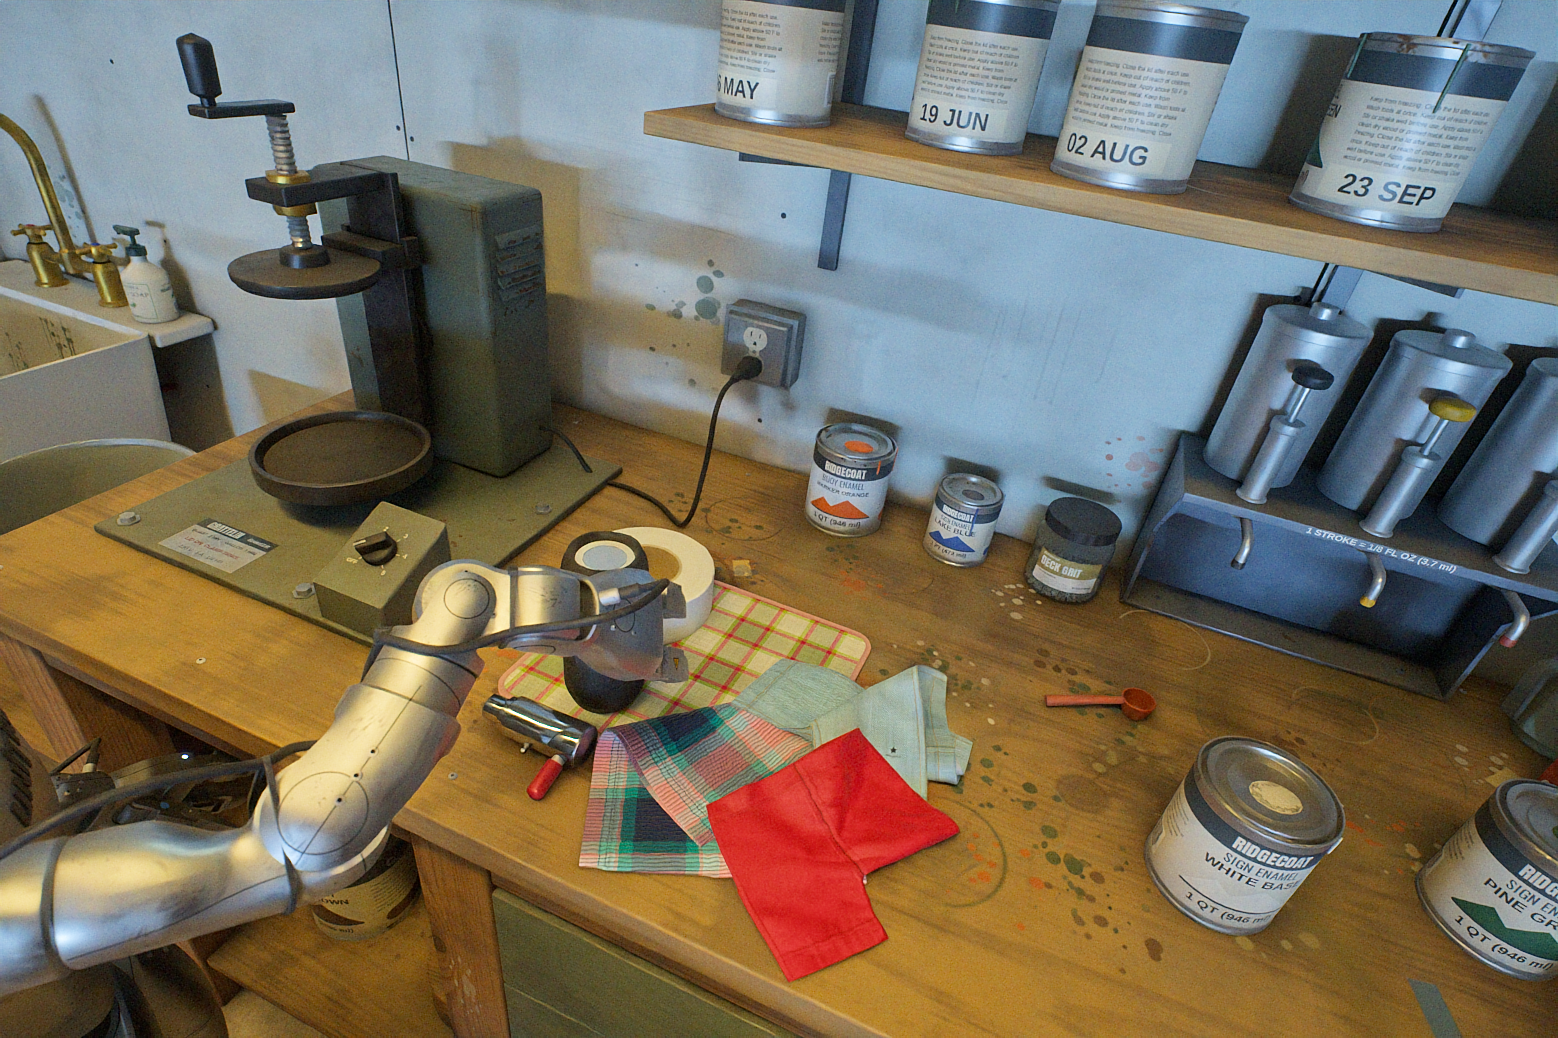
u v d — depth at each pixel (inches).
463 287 38.15
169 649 31.69
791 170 40.37
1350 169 23.98
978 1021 23.22
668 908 25.05
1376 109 23.14
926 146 28.13
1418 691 37.50
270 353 62.02
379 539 32.28
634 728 29.28
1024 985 24.23
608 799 27.92
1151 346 37.93
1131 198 23.64
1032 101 28.02
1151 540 38.90
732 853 26.57
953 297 40.33
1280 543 39.34
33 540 36.20
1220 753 26.48
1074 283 37.89
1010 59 26.45
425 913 53.63
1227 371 37.20
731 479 47.27
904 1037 22.65
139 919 15.60
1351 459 33.48
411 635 19.20
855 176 39.34
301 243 33.54
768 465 49.16
